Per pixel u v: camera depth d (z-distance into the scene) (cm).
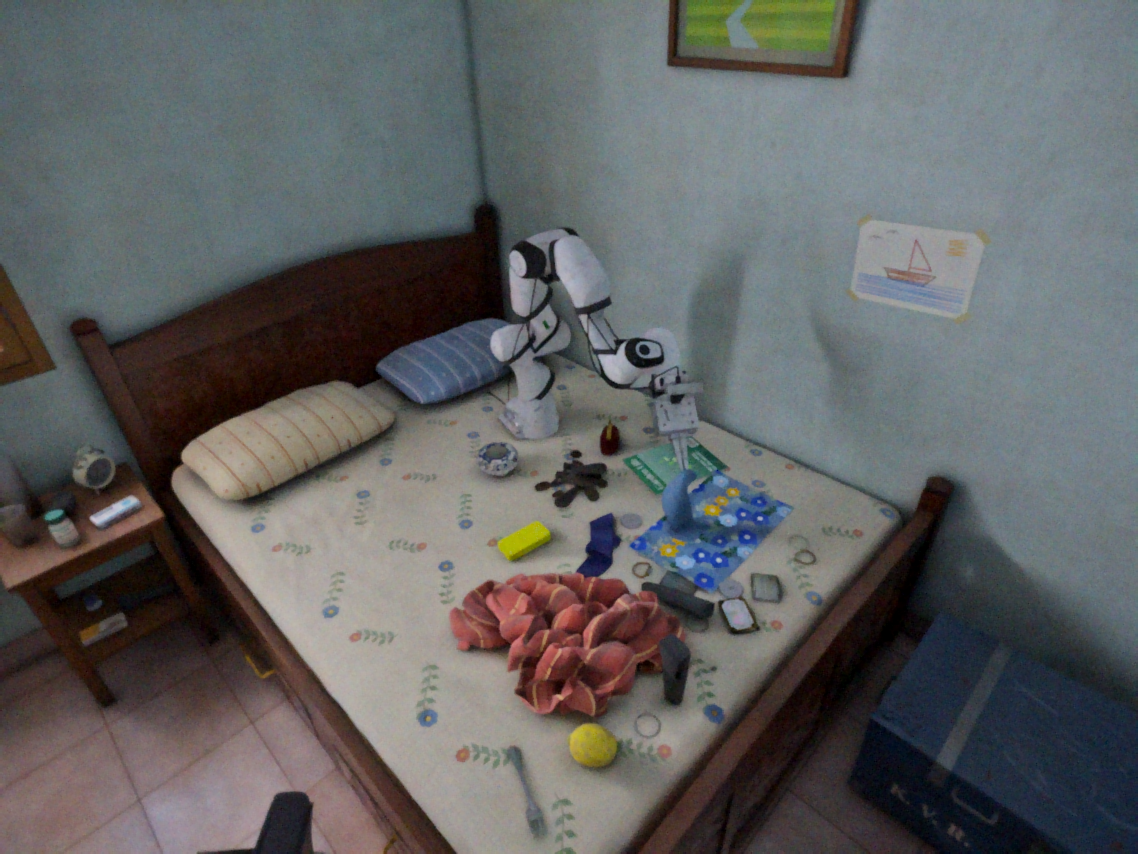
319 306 232.0
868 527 178.7
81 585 216.3
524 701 135.2
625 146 210.8
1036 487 164.3
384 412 220.6
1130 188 128.4
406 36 224.4
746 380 215.3
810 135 167.9
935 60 142.3
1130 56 120.8
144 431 205.2
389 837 154.6
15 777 181.0
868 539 175.4
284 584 169.4
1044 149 135.4
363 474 205.3
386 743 133.7
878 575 158.8
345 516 189.9
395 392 246.8
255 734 189.4
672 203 207.0
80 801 175.1
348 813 170.4
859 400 189.1
